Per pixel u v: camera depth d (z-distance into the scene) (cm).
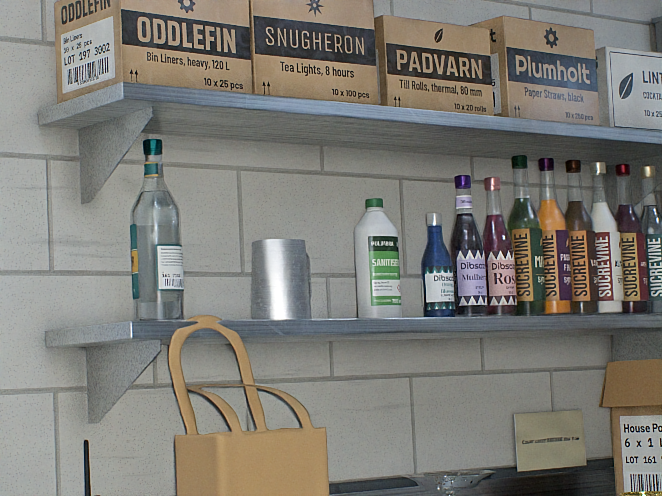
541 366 349.8
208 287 298.9
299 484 249.7
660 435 320.6
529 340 348.4
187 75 270.8
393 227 300.6
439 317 294.9
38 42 282.3
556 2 364.0
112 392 273.8
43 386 276.1
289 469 248.8
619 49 339.1
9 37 278.7
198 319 262.7
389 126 297.6
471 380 336.9
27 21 281.1
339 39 291.7
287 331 273.3
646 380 321.3
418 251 331.3
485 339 340.4
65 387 278.7
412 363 327.4
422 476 300.4
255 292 286.6
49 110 276.7
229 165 304.5
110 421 283.4
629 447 326.1
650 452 322.3
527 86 320.0
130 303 288.2
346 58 292.2
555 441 349.0
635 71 341.2
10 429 271.5
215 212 301.5
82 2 271.4
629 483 325.9
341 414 315.0
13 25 279.4
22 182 277.4
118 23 263.2
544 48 324.4
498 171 347.6
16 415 272.5
